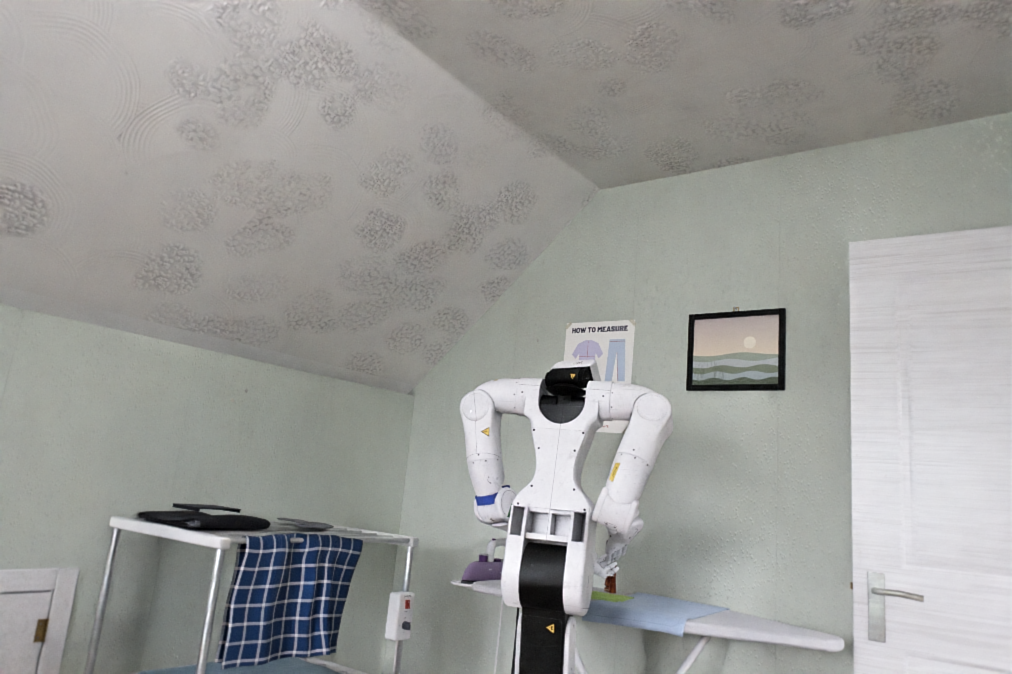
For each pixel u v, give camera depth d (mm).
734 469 2386
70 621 2094
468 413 1957
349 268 2585
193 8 1739
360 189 2361
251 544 1884
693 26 1894
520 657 1759
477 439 1917
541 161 2671
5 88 1667
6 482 1985
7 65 1636
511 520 1808
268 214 2255
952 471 1931
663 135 2469
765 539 2282
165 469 2343
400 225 2556
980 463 1901
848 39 1890
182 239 2173
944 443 1955
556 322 2928
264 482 2635
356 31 1976
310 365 2855
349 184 2326
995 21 1775
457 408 3127
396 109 2212
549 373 1972
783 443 2315
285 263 2428
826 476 2221
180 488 2380
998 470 1876
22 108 1713
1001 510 1854
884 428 2040
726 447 2418
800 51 1956
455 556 2958
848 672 2072
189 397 2422
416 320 2970
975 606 1837
